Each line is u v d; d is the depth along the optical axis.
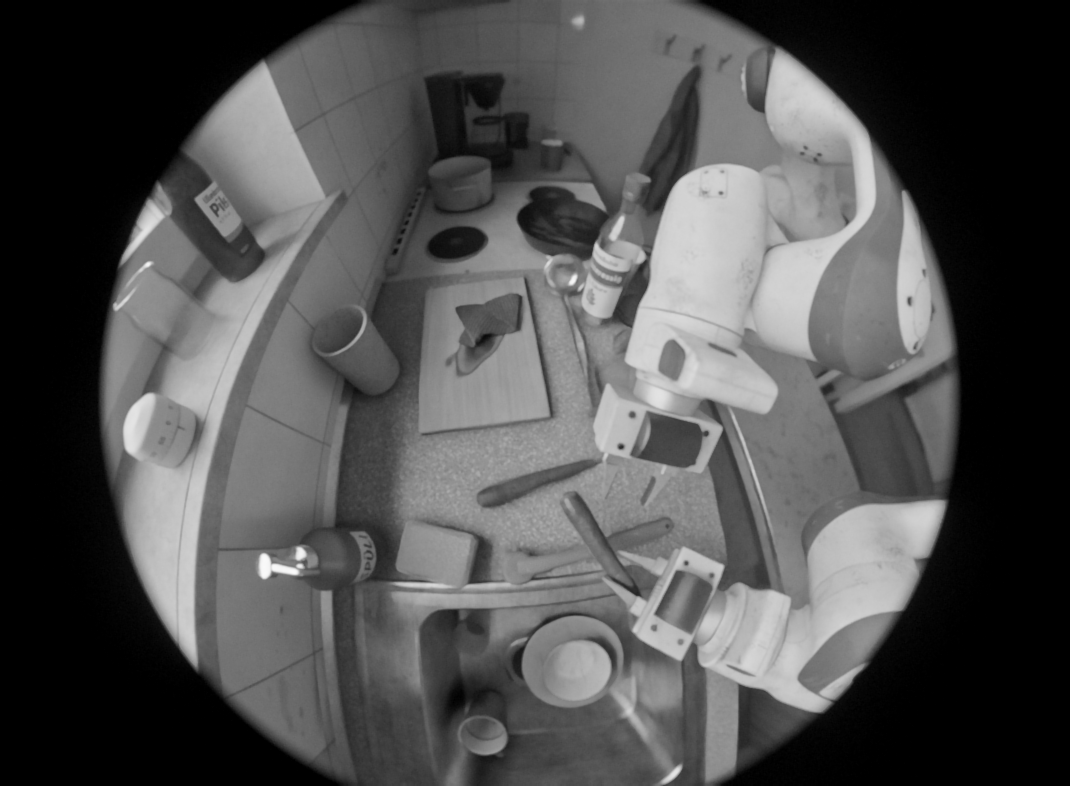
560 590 0.312
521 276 0.545
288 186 0.283
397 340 0.472
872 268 0.081
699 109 0.768
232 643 0.129
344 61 0.252
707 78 0.636
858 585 0.098
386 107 0.445
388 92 0.434
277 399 0.262
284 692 0.156
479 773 0.225
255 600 0.175
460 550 0.299
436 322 0.470
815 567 0.149
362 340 0.326
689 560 0.218
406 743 0.204
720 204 0.138
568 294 0.518
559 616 0.429
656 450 0.188
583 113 0.846
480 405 0.405
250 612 0.163
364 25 0.253
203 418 0.167
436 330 0.462
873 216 0.081
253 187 0.261
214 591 0.124
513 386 0.419
